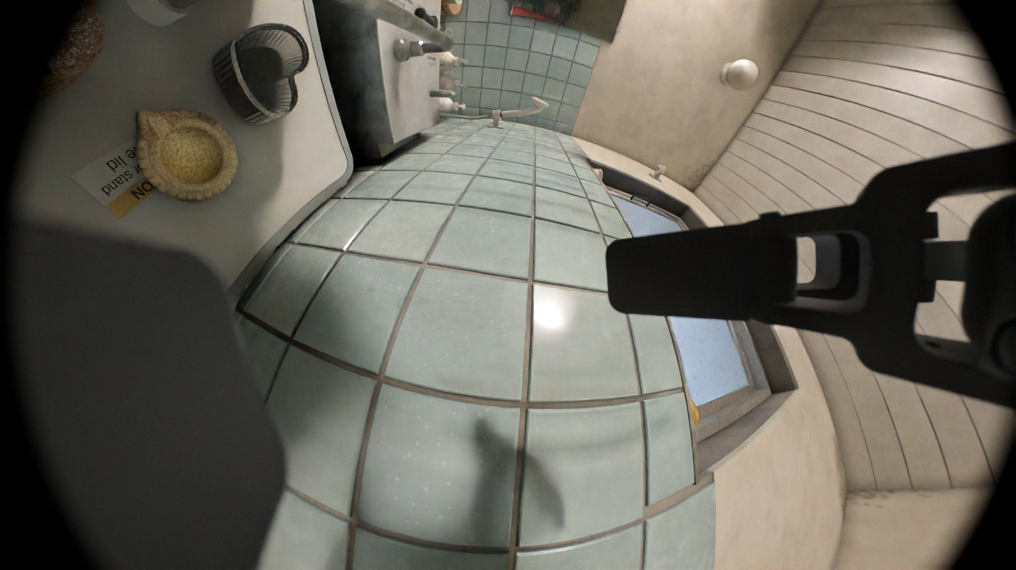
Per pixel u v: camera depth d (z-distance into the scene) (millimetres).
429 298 140
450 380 108
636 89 536
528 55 489
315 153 135
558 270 183
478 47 455
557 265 187
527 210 238
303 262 126
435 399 99
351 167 208
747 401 187
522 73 562
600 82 552
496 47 458
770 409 130
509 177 295
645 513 61
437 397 101
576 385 120
